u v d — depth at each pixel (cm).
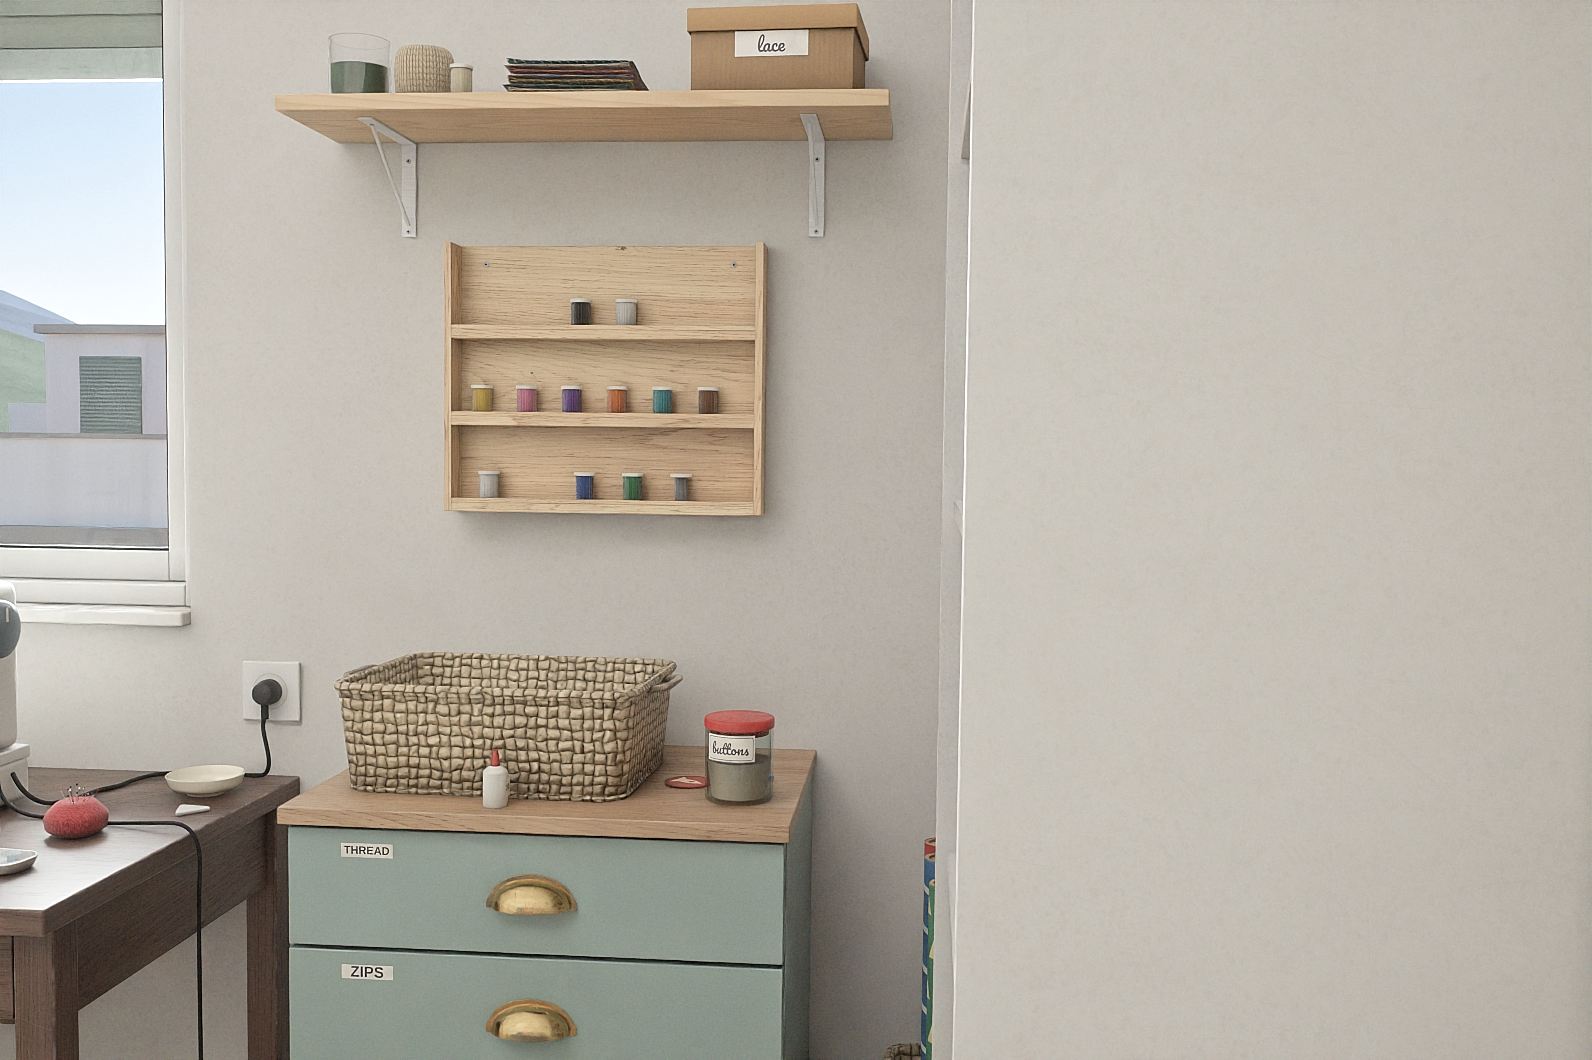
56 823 169.1
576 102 175.8
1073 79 67.4
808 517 196.2
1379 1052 68.7
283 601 203.4
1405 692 67.6
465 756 168.2
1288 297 67.1
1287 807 68.4
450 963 163.4
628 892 161.1
